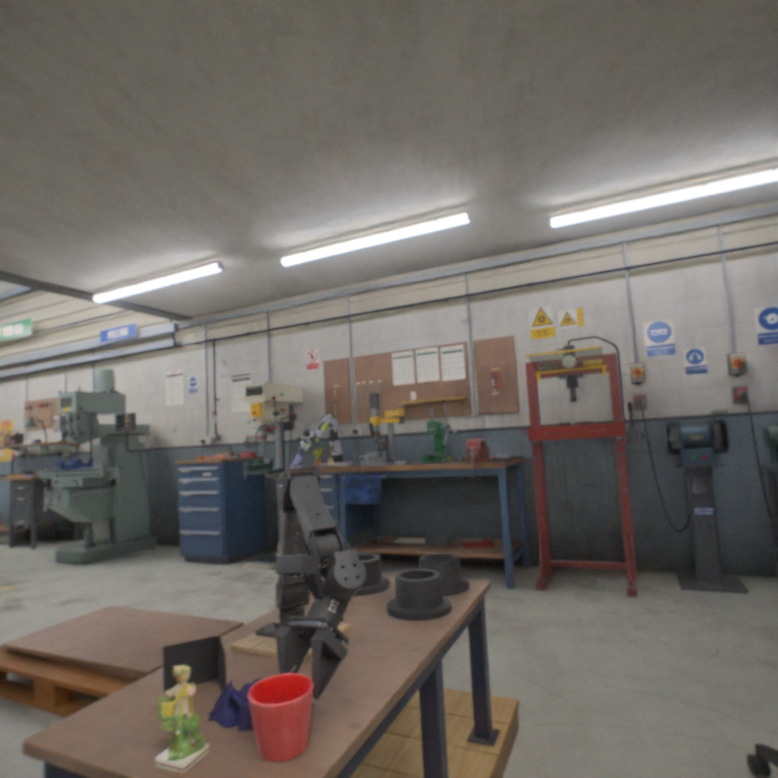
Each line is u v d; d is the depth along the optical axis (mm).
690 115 2545
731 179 3081
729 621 2752
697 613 2896
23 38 1855
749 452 3565
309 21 1857
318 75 2138
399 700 1055
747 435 3575
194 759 796
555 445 4141
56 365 6924
